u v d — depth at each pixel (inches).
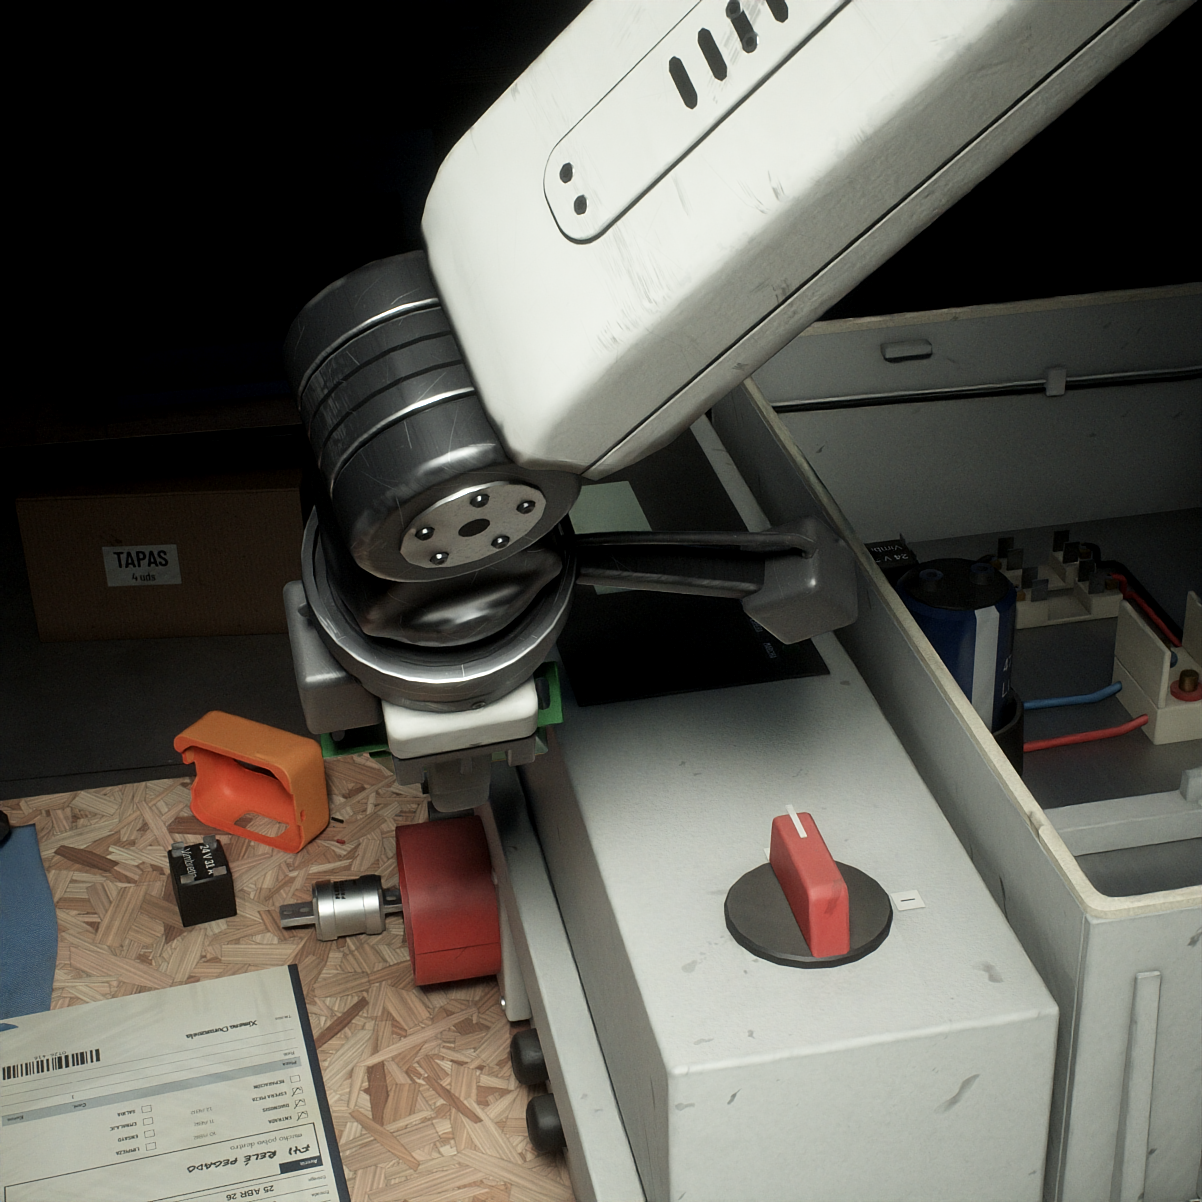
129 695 109.75
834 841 28.10
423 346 17.63
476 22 102.77
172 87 94.29
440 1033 38.37
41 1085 37.40
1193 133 53.32
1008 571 40.84
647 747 30.22
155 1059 37.91
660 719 30.86
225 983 39.69
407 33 99.04
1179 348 42.14
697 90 15.49
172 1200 34.88
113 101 94.15
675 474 37.86
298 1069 37.56
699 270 15.51
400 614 19.79
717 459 38.46
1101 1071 25.64
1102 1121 26.05
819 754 29.93
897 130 14.73
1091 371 41.99
